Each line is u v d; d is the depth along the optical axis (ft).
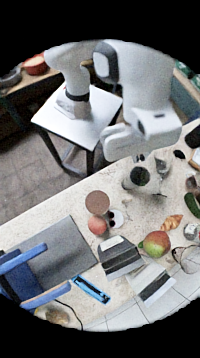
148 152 1.151
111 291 1.655
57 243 1.636
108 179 1.968
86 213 1.834
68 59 1.220
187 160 2.193
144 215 1.917
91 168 3.227
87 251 1.657
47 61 1.202
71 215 1.807
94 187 1.920
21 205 4.381
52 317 1.398
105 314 1.575
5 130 4.491
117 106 2.445
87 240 1.764
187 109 3.783
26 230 1.701
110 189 1.940
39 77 3.321
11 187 4.461
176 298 1.251
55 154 3.607
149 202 1.965
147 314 1.250
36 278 1.516
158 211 1.952
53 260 1.588
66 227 1.689
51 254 1.600
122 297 1.651
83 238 1.688
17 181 4.526
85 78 1.621
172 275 1.658
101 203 1.471
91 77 5.353
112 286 1.671
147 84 0.595
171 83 3.709
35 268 1.541
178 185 2.076
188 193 1.901
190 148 2.247
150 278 1.273
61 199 1.836
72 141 2.243
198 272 1.416
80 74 1.513
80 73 1.502
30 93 4.532
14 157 4.685
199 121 2.429
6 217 4.241
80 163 4.912
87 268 1.617
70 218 1.717
